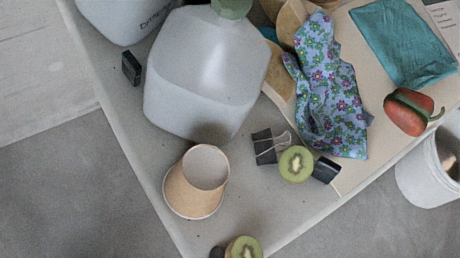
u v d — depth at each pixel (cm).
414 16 92.1
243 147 65.0
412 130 69.4
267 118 69.2
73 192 116.1
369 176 67.4
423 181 133.9
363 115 72.4
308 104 71.4
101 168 123.4
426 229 138.0
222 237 55.5
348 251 127.2
